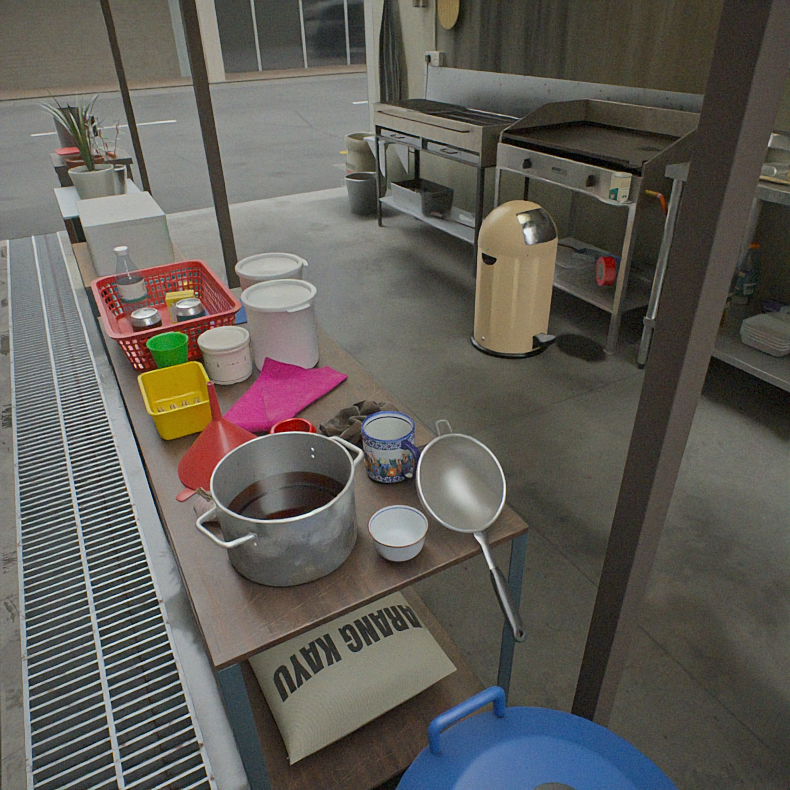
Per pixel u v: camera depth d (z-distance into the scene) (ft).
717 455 7.108
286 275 4.753
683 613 5.287
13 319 10.920
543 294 8.779
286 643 3.914
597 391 8.347
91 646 5.208
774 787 4.091
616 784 2.335
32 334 10.403
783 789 4.079
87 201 9.793
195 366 4.285
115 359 4.842
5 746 4.460
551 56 11.144
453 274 12.107
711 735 4.398
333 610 2.761
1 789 4.195
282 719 3.678
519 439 7.473
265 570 2.814
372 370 8.993
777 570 5.654
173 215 16.261
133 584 5.767
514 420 7.817
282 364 4.437
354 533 3.048
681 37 8.895
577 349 9.352
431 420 7.866
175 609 5.466
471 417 7.900
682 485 6.685
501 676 3.790
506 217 8.352
